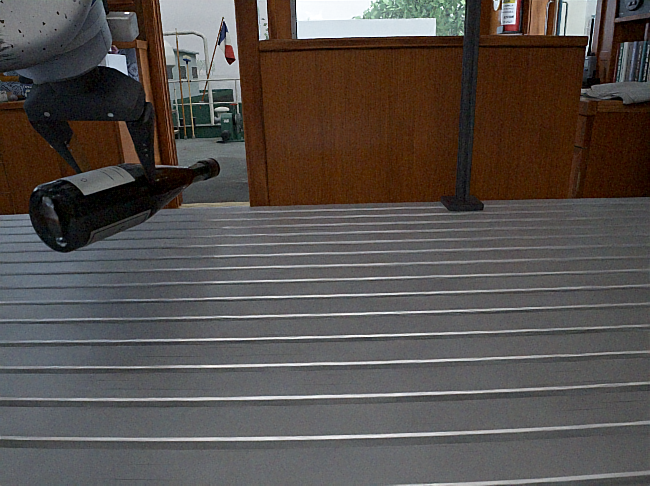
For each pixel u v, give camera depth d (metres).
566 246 0.622
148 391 0.354
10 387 0.359
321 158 1.160
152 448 0.308
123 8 3.280
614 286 0.502
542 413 0.318
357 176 1.177
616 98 1.245
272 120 1.128
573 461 0.276
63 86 0.435
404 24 4.356
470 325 0.435
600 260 0.571
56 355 0.403
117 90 0.463
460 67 1.092
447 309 0.466
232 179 4.756
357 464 0.282
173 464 0.285
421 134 1.144
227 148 6.848
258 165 1.158
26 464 0.284
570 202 0.825
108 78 0.462
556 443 0.291
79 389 0.357
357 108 1.121
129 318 0.466
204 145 7.244
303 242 0.664
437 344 0.406
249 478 0.274
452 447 0.293
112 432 0.312
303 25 4.338
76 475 0.276
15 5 0.180
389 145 1.152
